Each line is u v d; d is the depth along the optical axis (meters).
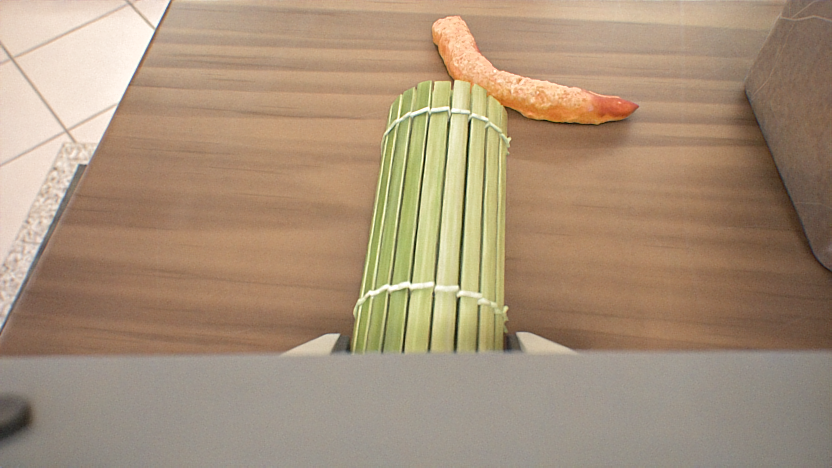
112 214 0.171
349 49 0.204
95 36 1.561
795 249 0.158
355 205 0.170
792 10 0.162
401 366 0.061
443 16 0.211
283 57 0.203
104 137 0.187
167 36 0.210
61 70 1.498
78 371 0.061
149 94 0.195
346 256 0.161
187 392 0.056
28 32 1.576
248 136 0.185
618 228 0.163
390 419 0.051
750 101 0.183
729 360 0.061
